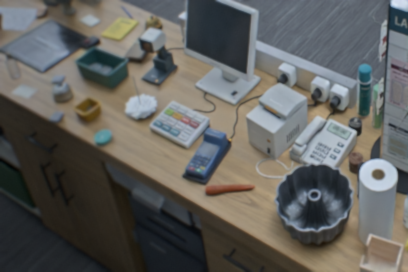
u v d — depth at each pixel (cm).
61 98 221.1
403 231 177.0
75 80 232.3
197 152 196.2
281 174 194.4
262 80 233.2
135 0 466.2
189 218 197.8
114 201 225.9
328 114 217.8
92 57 237.1
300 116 203.1
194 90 228.1
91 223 250.5
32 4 275.2
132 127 211.7
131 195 222.8
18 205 307.7
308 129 200.9
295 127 202.6
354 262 168.5
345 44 422.2
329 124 204.5
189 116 210.0
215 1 211.9
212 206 184.0
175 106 213.8
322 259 169.2
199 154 195.4
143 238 231.9
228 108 220.0
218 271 206.3
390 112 181.7
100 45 250.7
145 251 237.4
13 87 228.6
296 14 453.0
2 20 264.3
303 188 186.8
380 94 191.9
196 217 196.5
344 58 409.0
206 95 225.8
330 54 412.6
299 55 411.3
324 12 455.6
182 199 188.9
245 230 176.9
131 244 242.4
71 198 244.0
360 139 207.6
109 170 215.6
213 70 235.3
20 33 256.9
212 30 216.0
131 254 244.3
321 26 440.3
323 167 184.6
